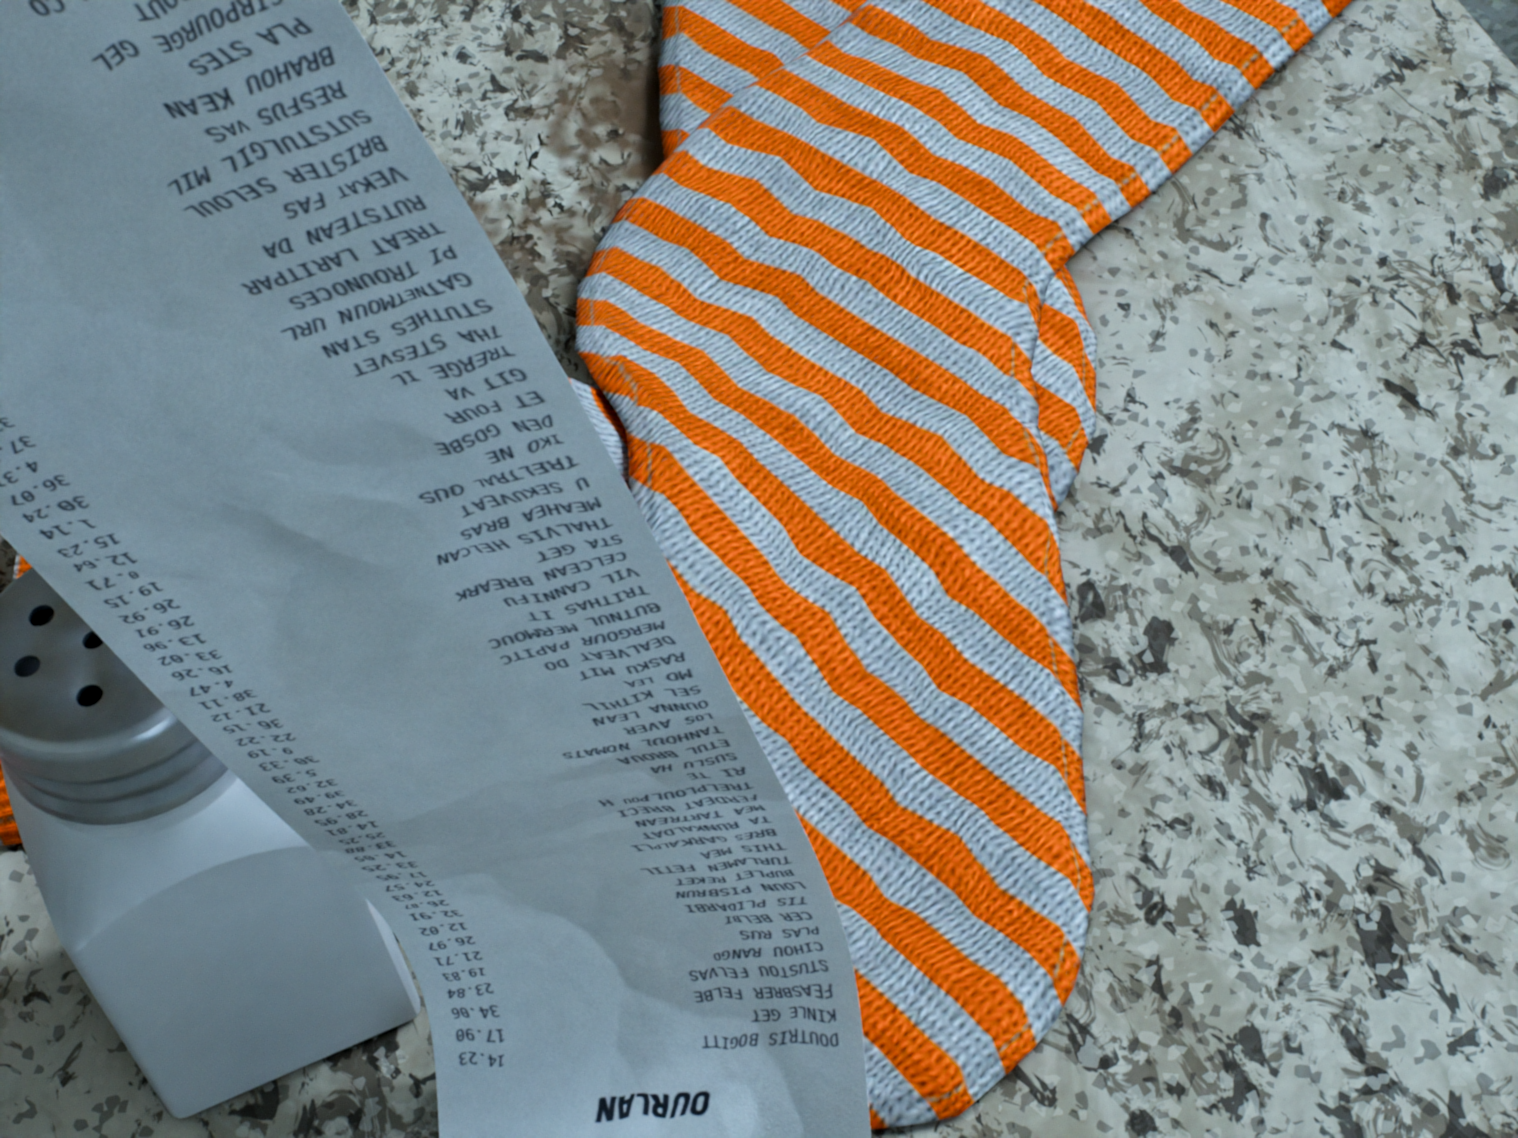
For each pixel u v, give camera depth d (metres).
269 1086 0.448
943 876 0.448
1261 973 0.439
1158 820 0.459
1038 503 0.487
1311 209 0.543
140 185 0.271
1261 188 0.548
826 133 0.543
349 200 0.276
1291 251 0.536
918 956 0.439
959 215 0.528
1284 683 0.474
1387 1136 0.420
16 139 0.264
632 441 0.489
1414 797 0.456
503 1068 0.437
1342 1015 0.433
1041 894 0.444
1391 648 0.475
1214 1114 0.425
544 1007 0.435
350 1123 0.442
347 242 0.281
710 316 0.519
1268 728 0.468
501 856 0.403
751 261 0.528
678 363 0.507
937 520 0.484
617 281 0.527
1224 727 0.469
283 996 0.430
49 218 0.273
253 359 0.295
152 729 0.376
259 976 0.424
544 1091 0.435
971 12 0.566
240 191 0.273
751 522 0.480
